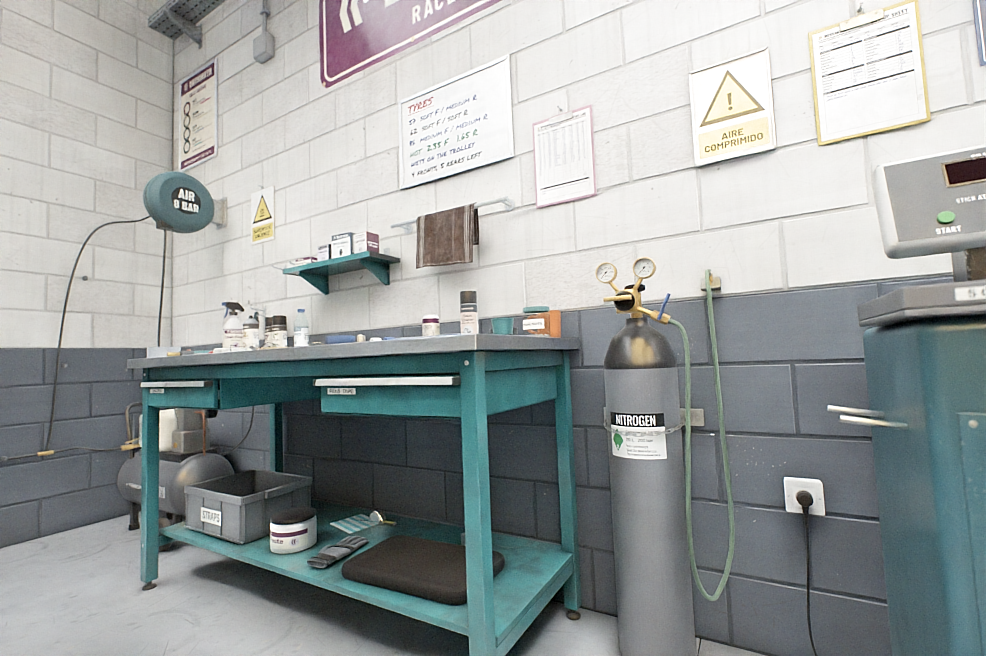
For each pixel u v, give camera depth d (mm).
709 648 1268
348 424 2088
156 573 1766
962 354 641
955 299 632
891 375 824
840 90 1188
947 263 1077
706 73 1356
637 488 1200
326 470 2152
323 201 2234
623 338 1263
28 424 2347
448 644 1334
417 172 1920
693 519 1338
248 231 2551
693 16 1388
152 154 2922
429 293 1873
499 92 1725
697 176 1369
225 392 1566
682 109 1397
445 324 1826
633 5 1486
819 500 1152
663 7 1434
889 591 960
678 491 1203
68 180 2550
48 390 2419
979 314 650
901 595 871
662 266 1408
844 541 1157
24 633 1480
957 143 1076
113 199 2726
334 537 1650
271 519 1552
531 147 1657
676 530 1187
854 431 1155
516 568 1350
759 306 1271
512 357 1175
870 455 1137
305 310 2272
